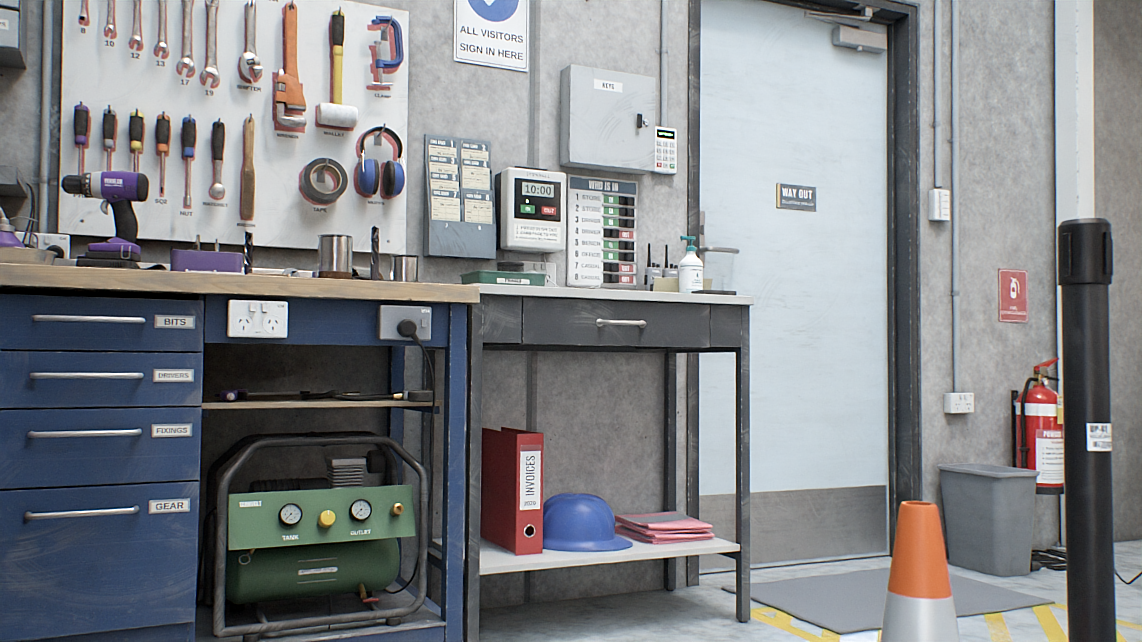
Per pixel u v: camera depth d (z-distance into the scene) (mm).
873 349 3579
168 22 2429
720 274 3293
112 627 1839
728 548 2635
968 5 3713
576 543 2537
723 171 3313
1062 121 3840
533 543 2488
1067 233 1442
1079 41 3801
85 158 2337
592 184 2966
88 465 1830
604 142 2916
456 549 2132
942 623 1252
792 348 3416
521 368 2851
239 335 1925
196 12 2458
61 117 2318
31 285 1769
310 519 2052
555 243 2786
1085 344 1428
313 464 2579
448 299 2113
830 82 3533
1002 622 2694
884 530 3568
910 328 3523
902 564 1280
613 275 2964
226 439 2486
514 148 2867
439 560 2515
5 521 1770
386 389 2672
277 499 2039
